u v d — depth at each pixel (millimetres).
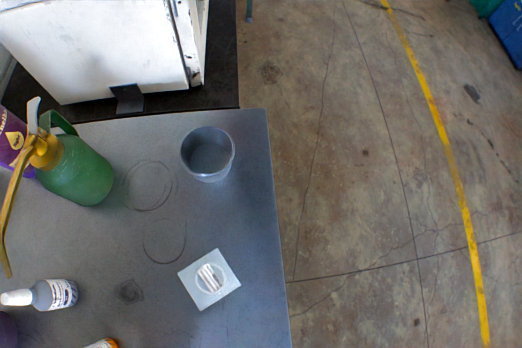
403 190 1390
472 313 1212
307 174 1344
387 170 1415
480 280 1280
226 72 525
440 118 1605
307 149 1388
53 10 252
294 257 1206
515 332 1199
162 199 349
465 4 2288
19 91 451
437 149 1517
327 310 1146
